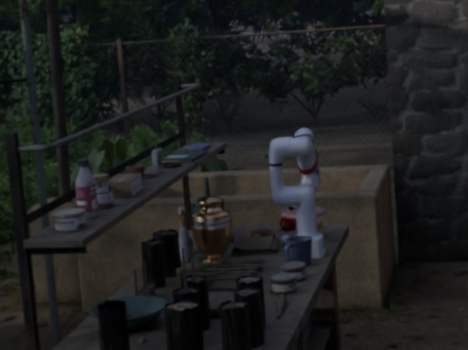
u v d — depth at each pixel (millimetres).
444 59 7067
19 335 6391
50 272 5190
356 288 6362
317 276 4140
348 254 6342
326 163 11664
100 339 3350
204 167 8582
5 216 7285
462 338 5759
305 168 4536
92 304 6715
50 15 6880
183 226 4505
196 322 3269
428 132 7159
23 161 10448
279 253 4537
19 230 3271
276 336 3465
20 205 3258
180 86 5013
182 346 3248
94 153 8122
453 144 7131
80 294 6962
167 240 4260
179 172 4288
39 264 6990
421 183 7220
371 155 11953
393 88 7165
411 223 7279
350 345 5782
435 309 6290
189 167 4401
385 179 6874
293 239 4354
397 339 5818
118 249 6628
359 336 5923
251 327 3358
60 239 3238
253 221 6430
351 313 6334
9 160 3244
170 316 3254
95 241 6651
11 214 7320
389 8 7092
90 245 6661
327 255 4448
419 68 7106
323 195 6336
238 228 5072
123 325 3340
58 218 3336
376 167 7143
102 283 6681
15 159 3241
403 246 7303
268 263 4387
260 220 6420
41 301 7024
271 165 4431
